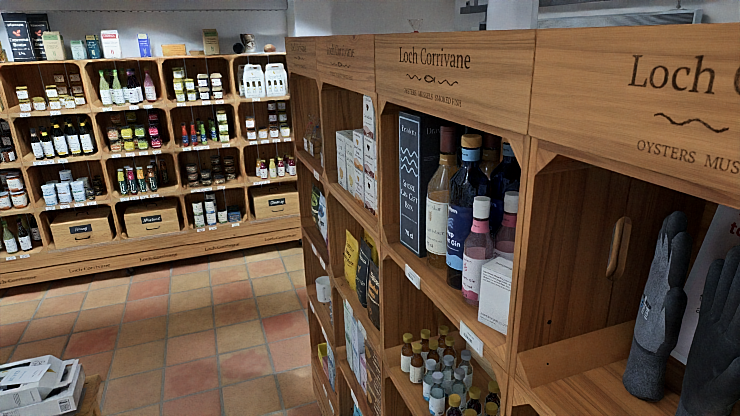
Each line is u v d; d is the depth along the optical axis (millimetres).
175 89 3599
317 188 1981
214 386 2645
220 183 3927
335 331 1766
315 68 1470
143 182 3715
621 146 434
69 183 3631
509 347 665
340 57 1209
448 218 859
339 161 1491
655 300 570
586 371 662
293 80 1925
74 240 3664
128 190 3776
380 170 1061
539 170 556
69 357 2919
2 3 3240
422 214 975
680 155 380
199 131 3927
